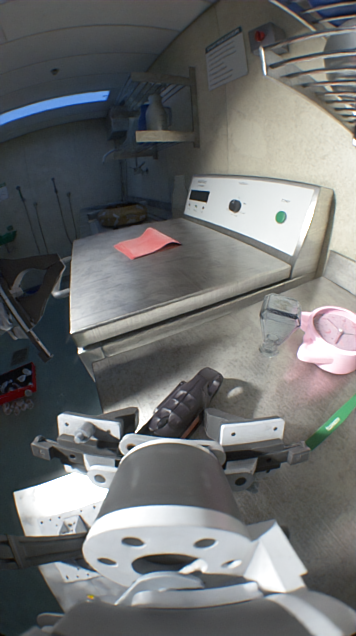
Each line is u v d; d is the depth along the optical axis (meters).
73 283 0.406
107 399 0.233
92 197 2.129
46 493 0.371
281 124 0.375
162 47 0.487
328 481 0.124
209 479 0.057
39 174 1.668
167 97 0.750
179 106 0.712
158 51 0.526
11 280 0.171
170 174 1.082
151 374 0.264
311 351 0.230
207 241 0.564
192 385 0.186
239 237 0.573
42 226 2.026
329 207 0.373
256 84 0.344
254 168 0.549
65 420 0.105
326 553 0.058
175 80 0.500
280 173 0.471
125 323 0.311
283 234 0.438
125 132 1.496
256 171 0.548
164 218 1.054
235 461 0.094
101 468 0.079
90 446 0.096
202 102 0.577
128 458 0.075
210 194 0.672
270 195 0.452
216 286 0.359
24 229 1.927
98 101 1.144
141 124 0.726
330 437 0.163
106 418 0.114
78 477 0.436
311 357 0.227
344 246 0.385
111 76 0.753
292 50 0.170
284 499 0.123
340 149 0.277
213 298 0.366
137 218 1.006
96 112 1.395
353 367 0.208
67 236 2.239
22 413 1.023
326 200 0.356
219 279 0.379
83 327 0.287
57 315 1.909
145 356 0.290
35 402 1.106
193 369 0.267
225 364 0.270
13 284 0.173
